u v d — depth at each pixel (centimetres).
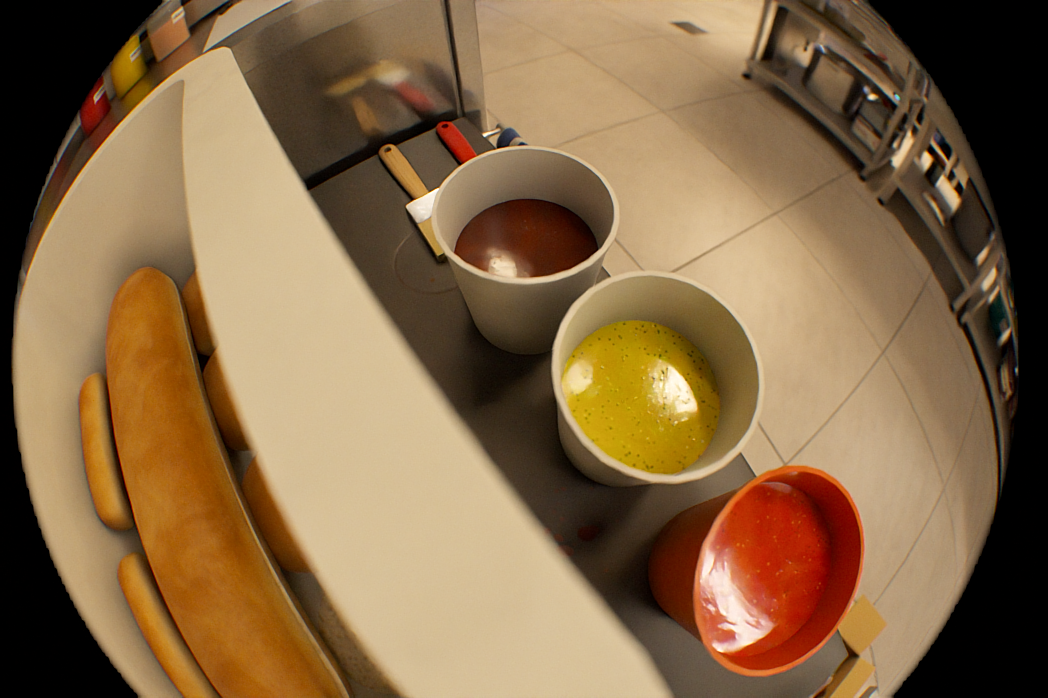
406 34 33.4
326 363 8.9
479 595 7.1
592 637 6.7
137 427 20.1
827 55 117.1
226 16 31.7
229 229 10.8
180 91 19.9
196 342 31.5
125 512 22.7
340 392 8.7
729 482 29.3
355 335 9.2
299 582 27.3
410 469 8.0
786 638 16.9
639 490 29.6
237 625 16.4
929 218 99.2
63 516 15.3
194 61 20.1
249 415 8.5
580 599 7.0
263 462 8.1
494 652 6.6
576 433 19.4
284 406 8.6
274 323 9.4
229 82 15.7
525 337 30.4
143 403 20.9
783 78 139.2
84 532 17.8
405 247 38.5
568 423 19.7
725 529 19.9
